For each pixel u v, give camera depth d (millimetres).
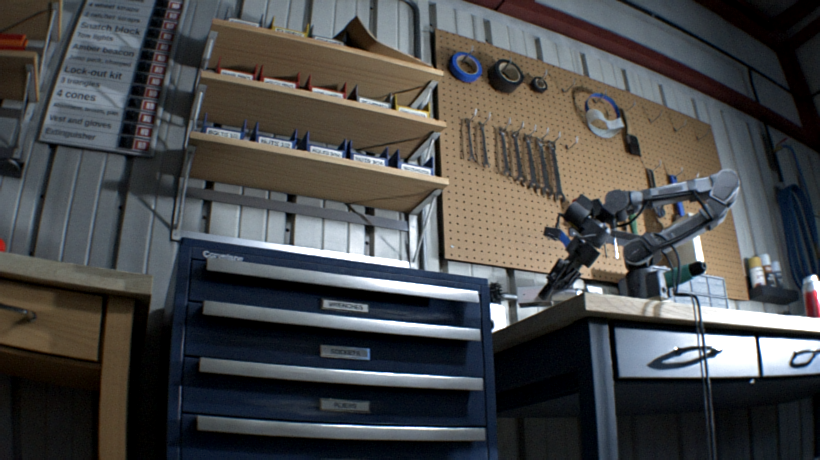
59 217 1413
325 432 1035
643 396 1442
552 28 2473
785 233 2737
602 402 1165
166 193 1568
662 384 1277
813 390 1955
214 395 1007
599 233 1458
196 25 1771
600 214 1474
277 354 1081
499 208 1993
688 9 3149
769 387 1588
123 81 1593
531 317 1343
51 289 986
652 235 1394
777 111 3260
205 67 1628
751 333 1452
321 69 1779
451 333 1205
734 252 2490
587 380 1191
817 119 3322
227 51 1670
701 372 1222
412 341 1202
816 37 3339
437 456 1142
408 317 1216
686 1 3181
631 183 2320
